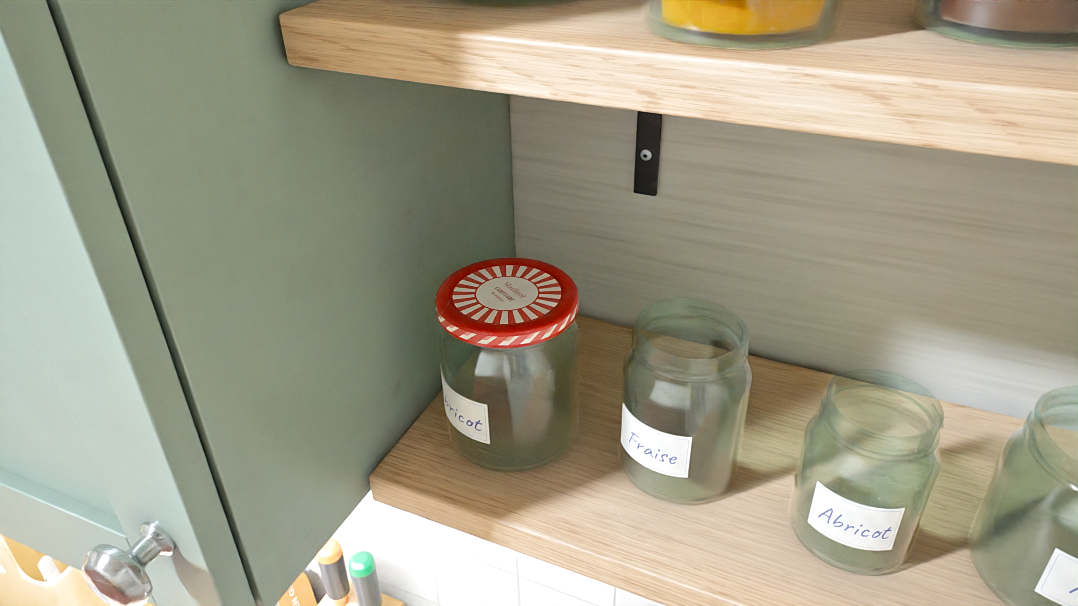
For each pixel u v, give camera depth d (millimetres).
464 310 436
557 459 483
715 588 404
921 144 250
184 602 403
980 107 238
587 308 624
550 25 304
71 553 434
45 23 248
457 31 299
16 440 407
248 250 348
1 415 398
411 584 933
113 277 290
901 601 396
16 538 458
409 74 316
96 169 274
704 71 266
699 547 426
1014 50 262
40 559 1055
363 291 437
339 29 319
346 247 414
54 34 251
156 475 344
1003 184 452
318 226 389
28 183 271
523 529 439
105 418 336
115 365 310
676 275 574
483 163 538
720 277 560
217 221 328
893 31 286
